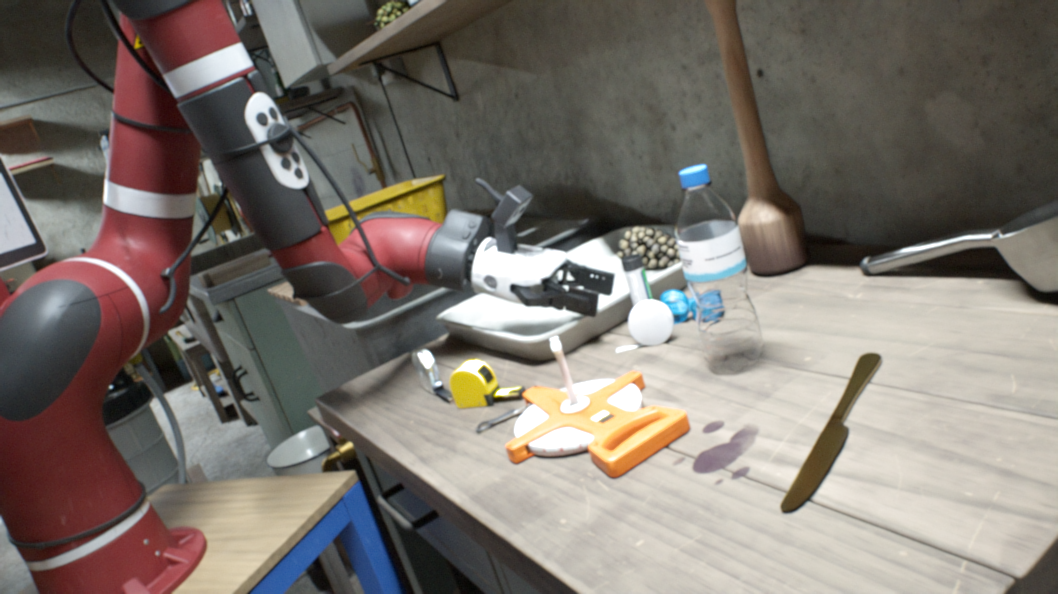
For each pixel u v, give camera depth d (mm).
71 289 788
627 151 1308
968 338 655
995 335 646
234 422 3798
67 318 770
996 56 763
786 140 1020
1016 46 745
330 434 1582
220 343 2736
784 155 1033
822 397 638
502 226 932
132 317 842
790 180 1042
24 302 769
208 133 779
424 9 1205
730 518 522
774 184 940
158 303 901
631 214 1371
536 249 977
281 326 2182
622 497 588
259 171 798
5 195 869
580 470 648
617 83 1258
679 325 901
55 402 768
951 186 856
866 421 583
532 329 1051
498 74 1552
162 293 915
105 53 5120
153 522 889
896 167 903
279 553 874
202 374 3766
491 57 1548
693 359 795
